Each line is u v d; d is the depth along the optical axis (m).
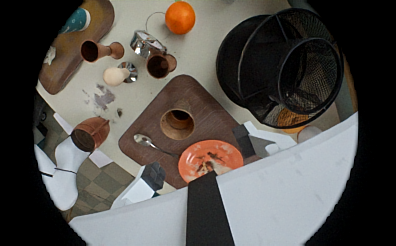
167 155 0.501
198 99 0.411
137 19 0.325
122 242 0.052
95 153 0.735
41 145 1.232
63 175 0.398
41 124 1.289
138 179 0.105
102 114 0.438
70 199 0.387
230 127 0.449
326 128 0.452
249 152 0.094
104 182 1.652
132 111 0.432
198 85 0.380
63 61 0.360
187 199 0.055
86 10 0.300
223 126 0.449
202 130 0.456
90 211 1.987
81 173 1.602
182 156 0.479
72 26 0.263
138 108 0.428
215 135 0.463
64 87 0.398
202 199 0.051
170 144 0.481
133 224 0.058
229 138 0.468
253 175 0.052
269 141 0.074
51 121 1.290
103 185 1.678
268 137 0.076
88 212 2.008
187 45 0.352
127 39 0.345
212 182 0.057
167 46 0.353
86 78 0.387
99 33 0.326
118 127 0.458
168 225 0.051
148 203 0.066
